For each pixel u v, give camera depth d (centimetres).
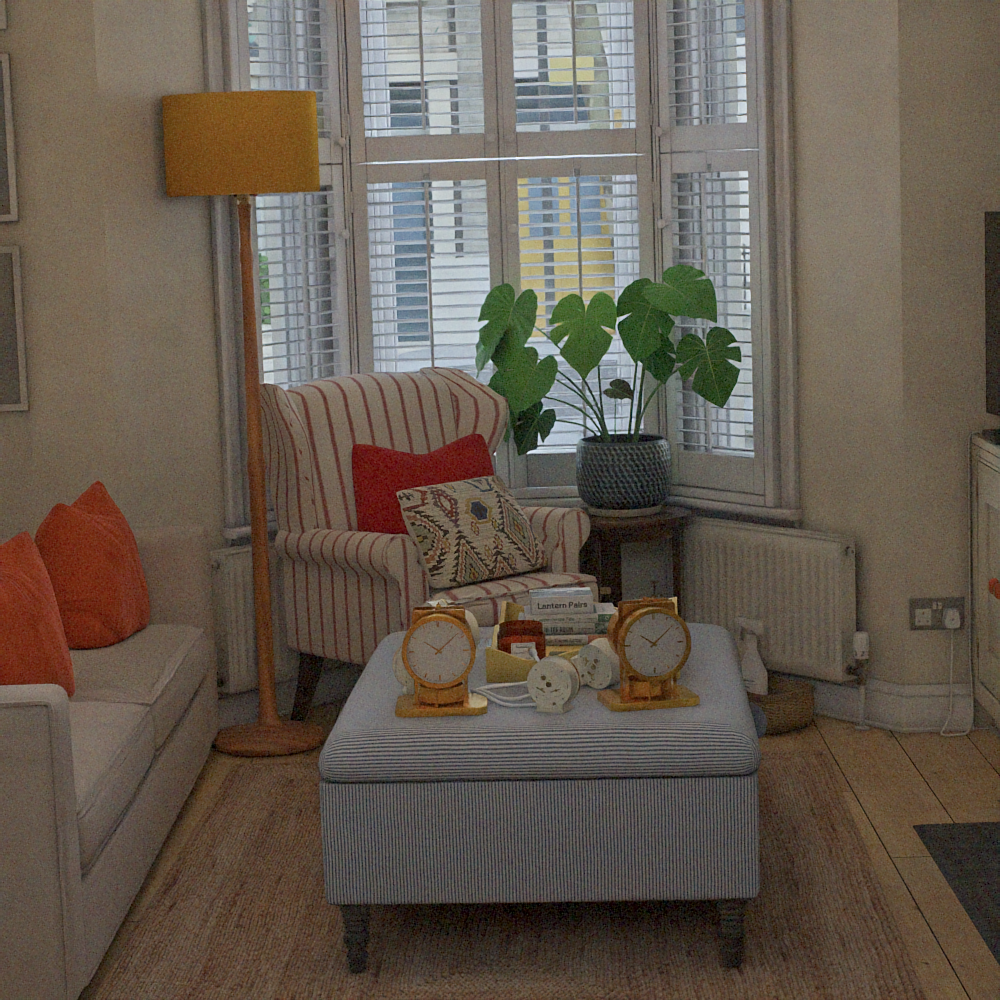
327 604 621.2
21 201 604.7
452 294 676.9
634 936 459.2
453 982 436.1
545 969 442.2
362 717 446.5
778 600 642.4
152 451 623.5
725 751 428.7
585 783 431.1
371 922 473.2
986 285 601.1
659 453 651.2
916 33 598.1
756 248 642.0
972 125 601.2
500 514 618.6
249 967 448.2
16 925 405.3
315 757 616.1
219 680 637.8
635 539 648.6
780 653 644.0
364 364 678.6
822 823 535.1
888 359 613.4
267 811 561.3
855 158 614.8
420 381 653.7
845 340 625.0
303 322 674.8
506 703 450.5
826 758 595.5
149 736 494.2
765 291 640.5
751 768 429.9
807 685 633.8
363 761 432.6
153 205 618.6
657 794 430.6
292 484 622.4
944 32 598.1
